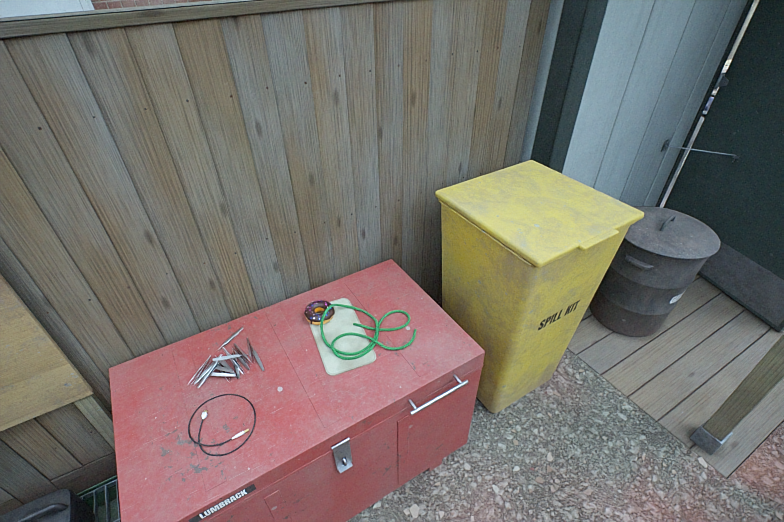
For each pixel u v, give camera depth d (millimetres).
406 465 1391
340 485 1219
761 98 1956
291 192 1316
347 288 1487
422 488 1535
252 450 1021
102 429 1388
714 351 2001
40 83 872
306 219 1406
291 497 1105
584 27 1431
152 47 937
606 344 2049
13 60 833
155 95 990
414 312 1385
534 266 1154
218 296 1382
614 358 1981
